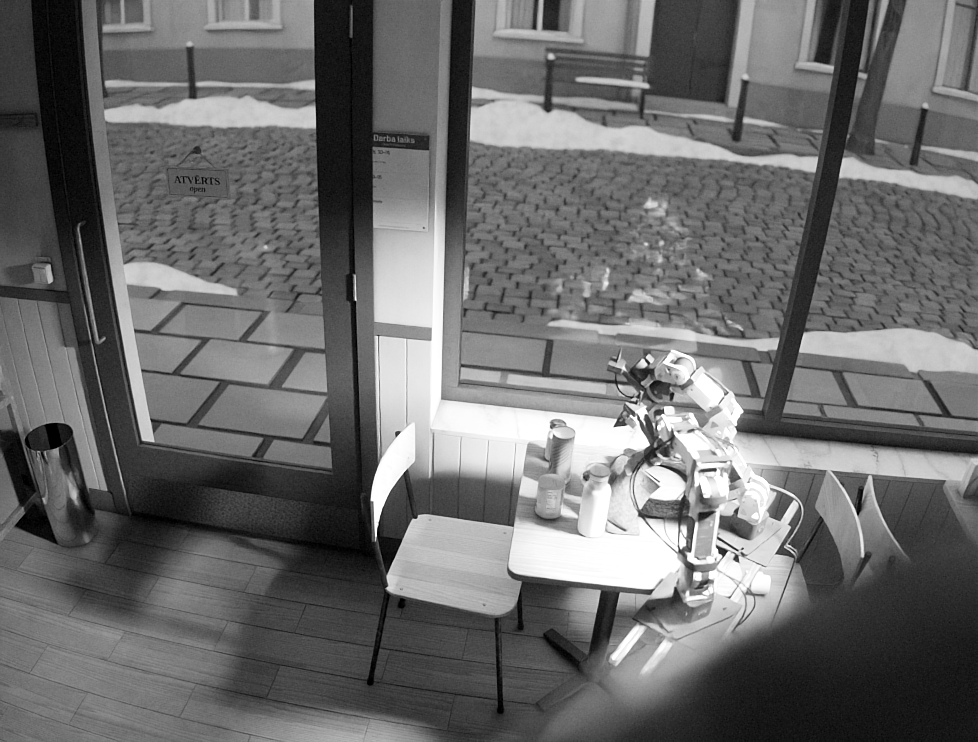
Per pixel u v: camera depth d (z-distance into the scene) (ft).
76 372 9.346
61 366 9.339
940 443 8.892
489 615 7.314
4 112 7.824
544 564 6.649
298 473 9.578
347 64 7.190
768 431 9.135
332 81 7.284
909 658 0.291
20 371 9.486
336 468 9.456
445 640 8.882
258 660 8.423
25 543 9.661
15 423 9.360
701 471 5.733
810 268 8.136
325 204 7.887
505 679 8.417
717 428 6.571
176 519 10.283
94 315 8.745
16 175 8.177
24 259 8.689
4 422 9.962
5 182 8.236
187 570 9.572
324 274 8.258
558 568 6.612
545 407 9.383
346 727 7.728
